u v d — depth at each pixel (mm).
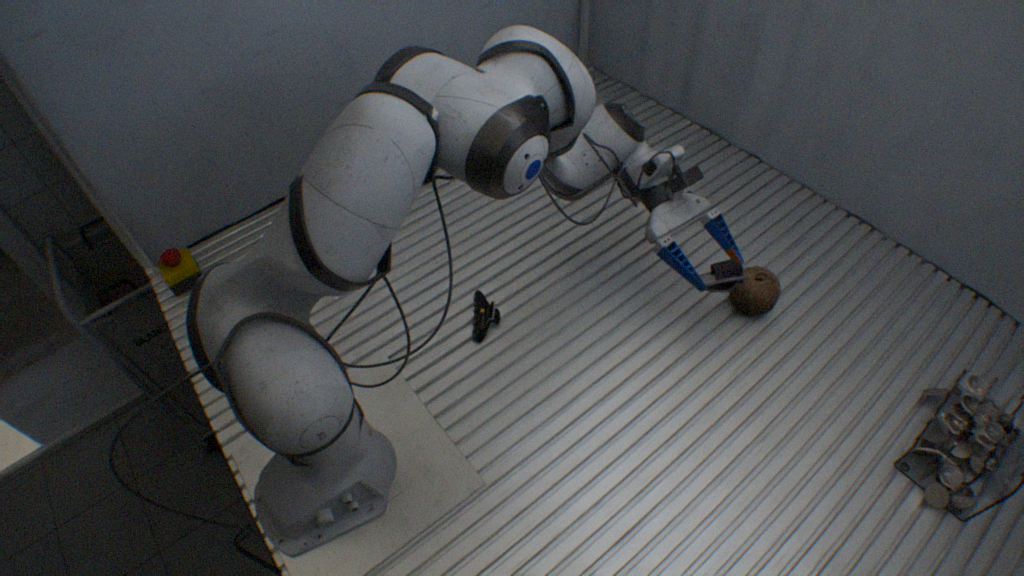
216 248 1164
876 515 764
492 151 517
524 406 903
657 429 882
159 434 1835
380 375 938
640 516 783
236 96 1052
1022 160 845
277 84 1089
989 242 957
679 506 790
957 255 1026
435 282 1084
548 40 588
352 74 1187
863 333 972
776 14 1075
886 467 810
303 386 493
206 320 547
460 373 947
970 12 798
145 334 1382
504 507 798
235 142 1108
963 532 738
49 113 842
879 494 793
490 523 784
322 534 760
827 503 781
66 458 1774
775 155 1261
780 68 1141
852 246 1114
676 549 762
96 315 1233
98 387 1962
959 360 926
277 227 505
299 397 488
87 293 1381
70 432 1838
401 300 1054
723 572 739
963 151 922
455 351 977
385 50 1200
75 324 1206
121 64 878
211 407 915
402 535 767
